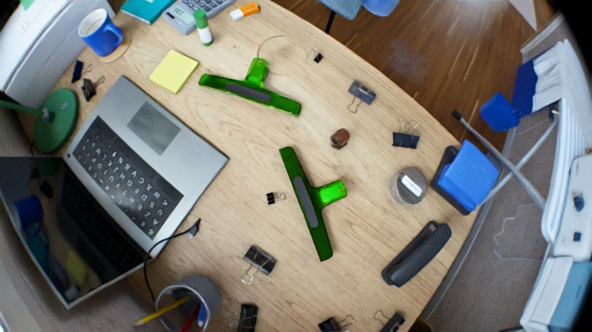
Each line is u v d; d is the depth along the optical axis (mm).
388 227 484
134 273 448
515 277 733
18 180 295
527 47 1424
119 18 535
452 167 454
